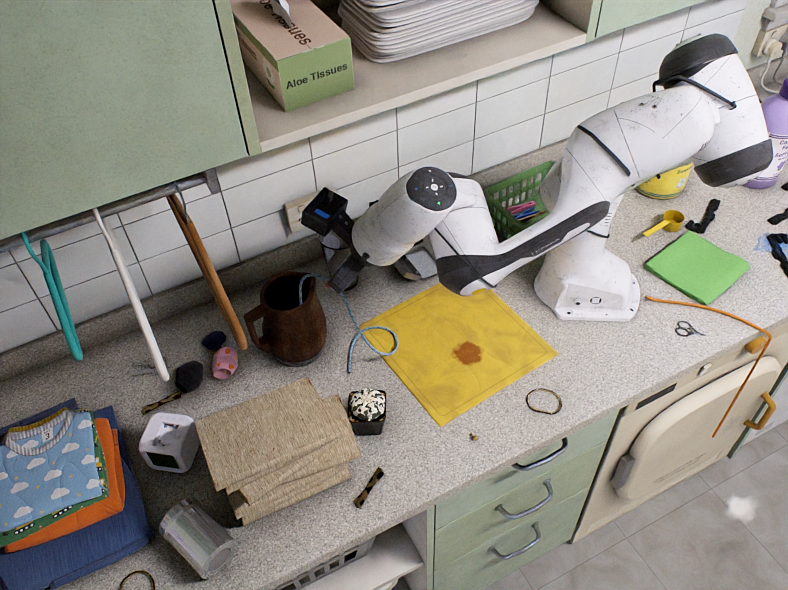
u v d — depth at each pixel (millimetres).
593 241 1407
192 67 883
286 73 1005
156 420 1316
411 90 1072
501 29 1178
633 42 1708
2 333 1421
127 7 800
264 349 1425
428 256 1672
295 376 1464
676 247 1629
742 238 1662
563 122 1783
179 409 1424
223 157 991
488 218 1054
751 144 975
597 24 1156
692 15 1741
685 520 2163
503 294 1584
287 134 1016
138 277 1486
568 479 1679
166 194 1062
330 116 1038
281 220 1564
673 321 1511
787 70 2072
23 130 838
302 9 1079
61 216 936
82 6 778
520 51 1130
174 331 1559
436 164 1673
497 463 1313
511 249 1010
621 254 1647
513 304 1563
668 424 1666
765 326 1492
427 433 1362
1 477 1219
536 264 1639
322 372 1467
